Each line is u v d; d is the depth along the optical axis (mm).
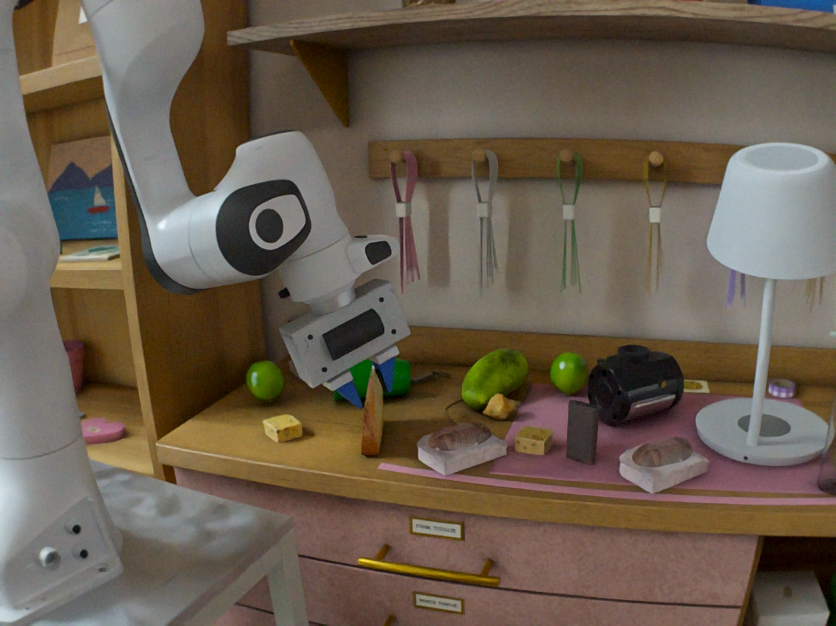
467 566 798
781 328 987
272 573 776
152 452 968
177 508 786
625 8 740
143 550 694
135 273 896
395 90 1073
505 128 1039
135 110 622
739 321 1006
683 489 715
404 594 838
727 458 775
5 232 496
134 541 710
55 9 1201
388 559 829
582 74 981
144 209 686
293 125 1141
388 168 1093
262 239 637
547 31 898
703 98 935
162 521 755
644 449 744
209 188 1052
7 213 521
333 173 1143
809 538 1034
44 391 596
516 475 774
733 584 702
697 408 928
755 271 706
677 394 887
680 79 938
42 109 1247
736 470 744
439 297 1145
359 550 839
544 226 1062
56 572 603
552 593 781
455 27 867
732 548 692
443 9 805
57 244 648
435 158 1067
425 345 1158
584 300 1074
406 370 1005
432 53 1039
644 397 862
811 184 654
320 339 755
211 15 997
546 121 1017
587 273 1061
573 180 1030
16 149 567
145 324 924
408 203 1060
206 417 959
